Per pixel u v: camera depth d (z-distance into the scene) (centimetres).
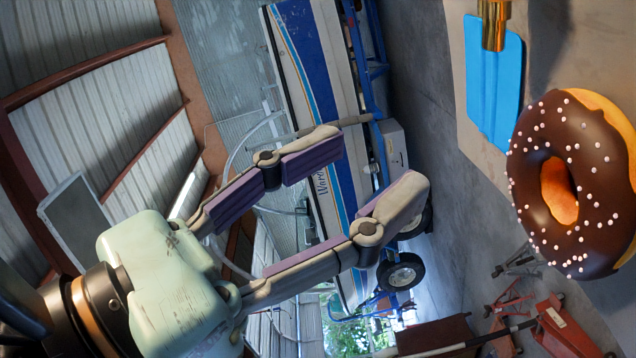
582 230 10.8
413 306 608.9
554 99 12.2
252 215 886.3
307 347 739.4
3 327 5.5
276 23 258.8
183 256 8.9
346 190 343.5
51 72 285.5
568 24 12.2
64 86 310.8
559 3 12.2
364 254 10.6
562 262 12.7
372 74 325.5
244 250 869.8
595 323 93.8
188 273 8.3
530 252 152.8
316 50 272.7
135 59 501.2
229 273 689.5
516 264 143.8
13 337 5.1
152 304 7.4
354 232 10.5
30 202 207.5
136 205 454.0
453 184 264.7
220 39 649.6
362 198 355.4
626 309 10.8
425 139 315.4
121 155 432.9
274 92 714.0
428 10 208.2
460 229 270.0
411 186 12.2
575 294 110.8
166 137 602.6
